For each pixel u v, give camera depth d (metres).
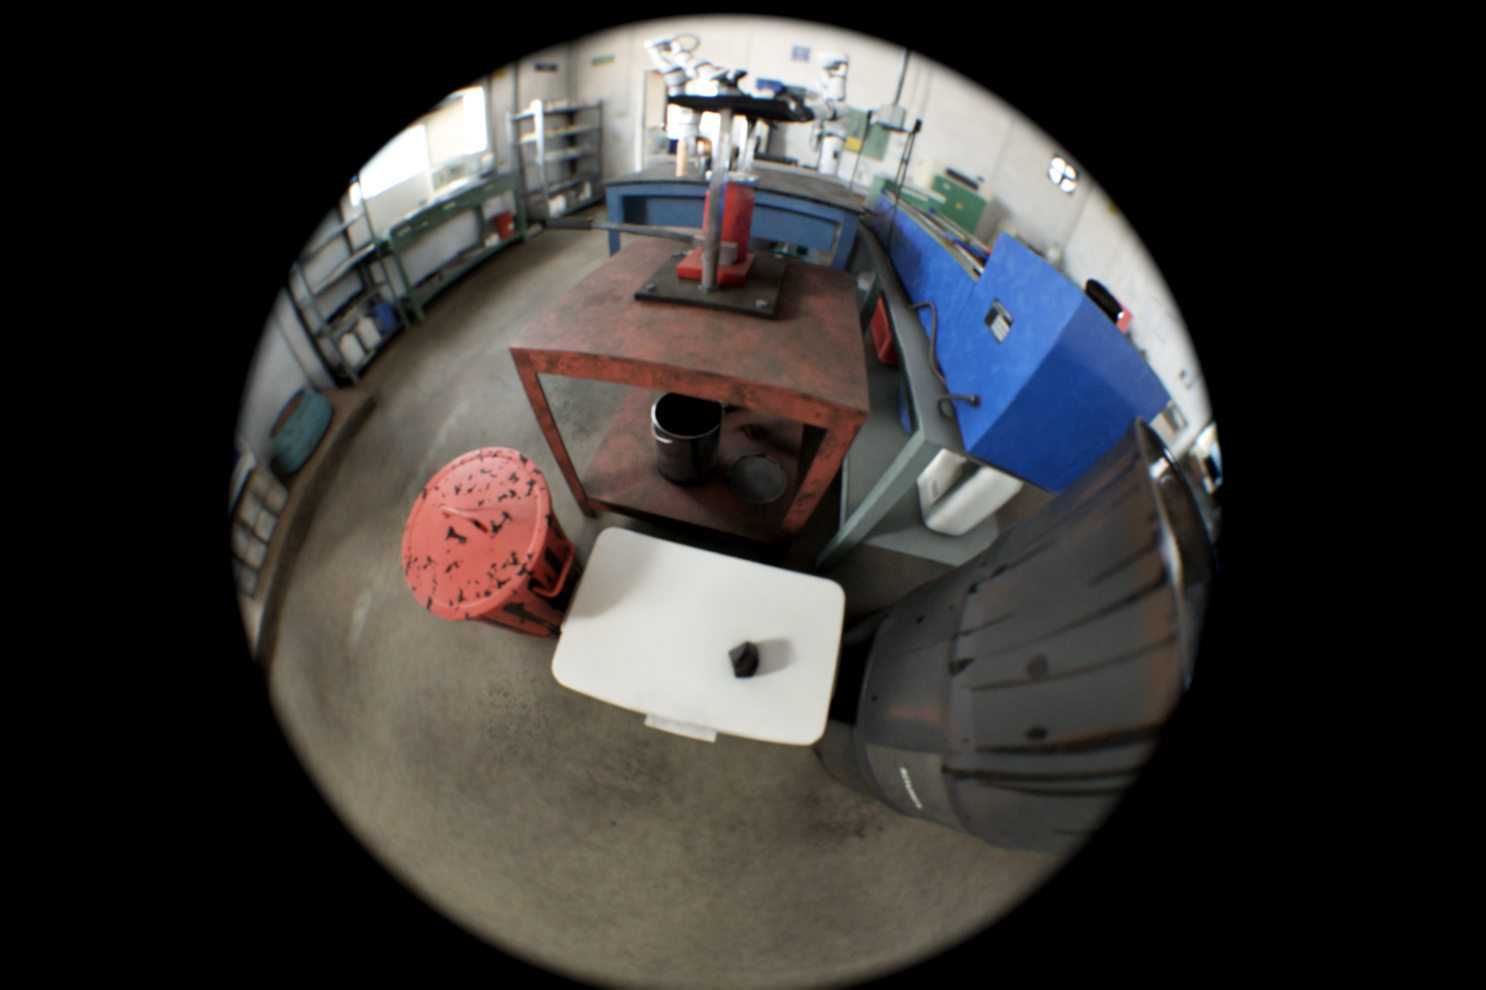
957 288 0.490
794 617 0.597
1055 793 0.125
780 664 0.555
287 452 0.712
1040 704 0.187
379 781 0.453
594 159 2.572
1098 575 0.169
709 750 0.742
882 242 1.024
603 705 0.771
